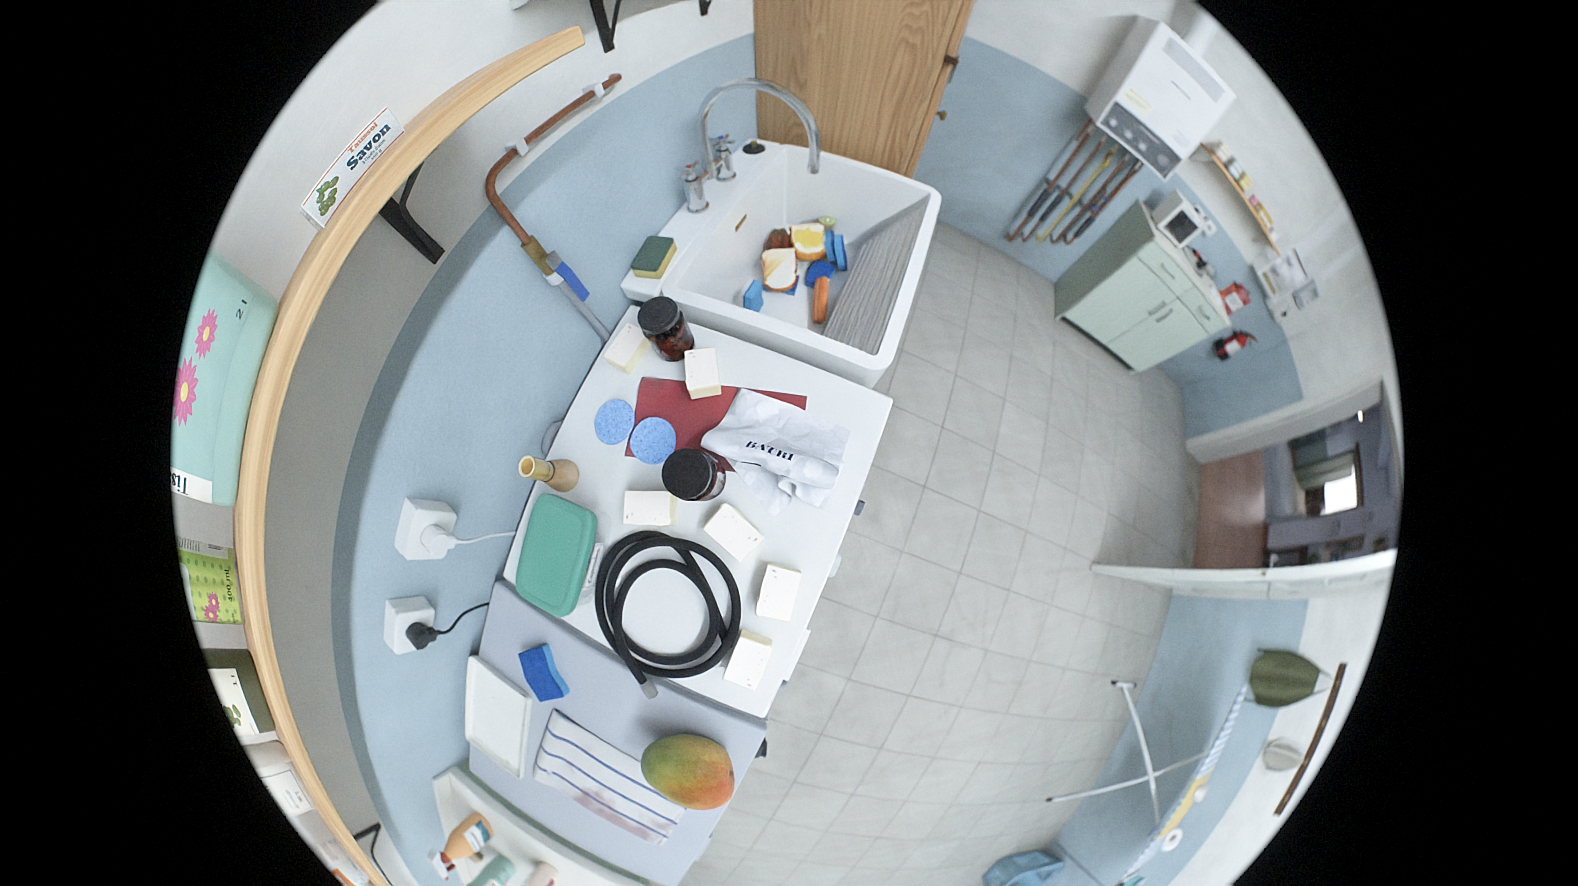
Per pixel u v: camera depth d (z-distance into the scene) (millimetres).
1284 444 1694
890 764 1144
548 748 402
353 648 177
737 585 499
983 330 1565
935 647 1262
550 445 556
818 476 459
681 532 512
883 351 570
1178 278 815
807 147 738
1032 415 1480
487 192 231
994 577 1324
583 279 500
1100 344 1575
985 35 530
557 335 503
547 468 444
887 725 1188
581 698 447
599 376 560
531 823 354
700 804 325
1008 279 1653
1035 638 1265
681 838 389
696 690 463
